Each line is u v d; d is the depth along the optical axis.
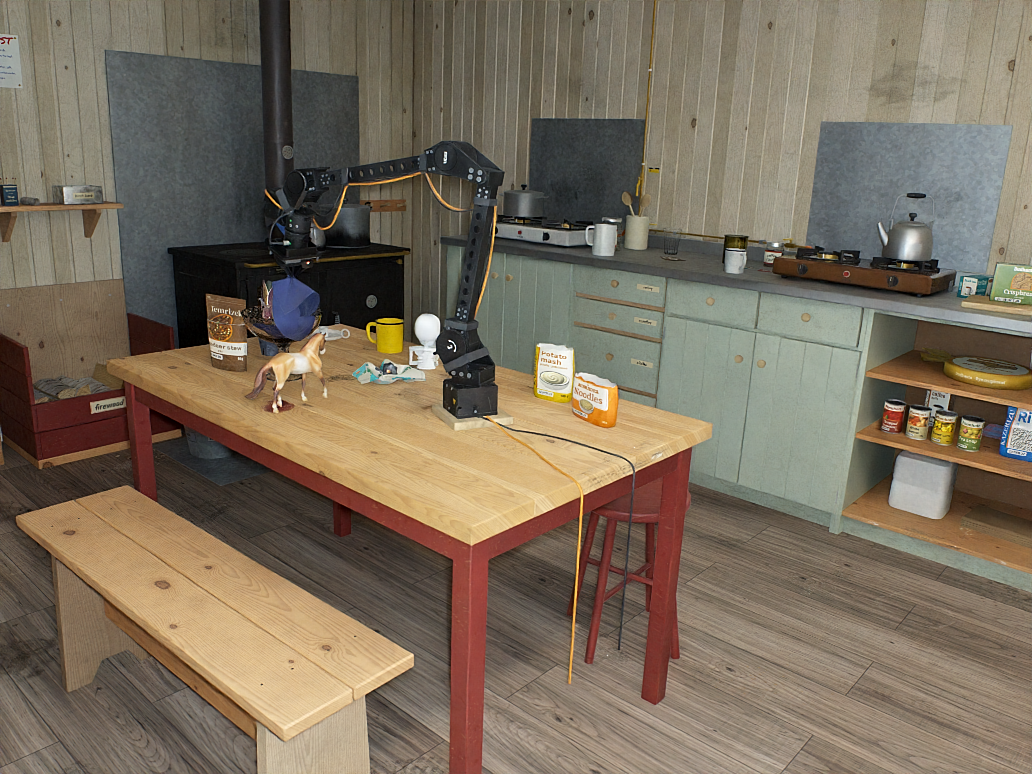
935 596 2.624
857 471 3.056
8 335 3.521
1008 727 2.002
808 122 3.390
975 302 2.623
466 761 1.492
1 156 3.377
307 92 4.350
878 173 3.237
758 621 2.447
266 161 3.976
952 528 2.900
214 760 1.798
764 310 3.060
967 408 3.171
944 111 3.041
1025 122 2.872
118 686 2.026
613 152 4.048
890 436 2.918
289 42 3.865
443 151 1.667
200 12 3.866
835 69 3.276
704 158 3.735
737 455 3.248
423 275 5.152
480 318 4.066
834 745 1.926
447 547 1.424
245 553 2.725
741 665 2.227
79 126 3.586
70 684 1.992
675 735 1.944
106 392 3.462
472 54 4.548
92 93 3.590
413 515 1.409
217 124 4.019
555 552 2.827
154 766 1.769
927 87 3.064
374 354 2.372
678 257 3.593
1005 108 2.905
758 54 3.483
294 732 1.291
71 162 3.588
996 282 2.647
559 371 1.961
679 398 3.383
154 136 3.802
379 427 1.757
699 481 3.457
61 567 1.918
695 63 3.676
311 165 4.467
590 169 4.158
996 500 3.159
